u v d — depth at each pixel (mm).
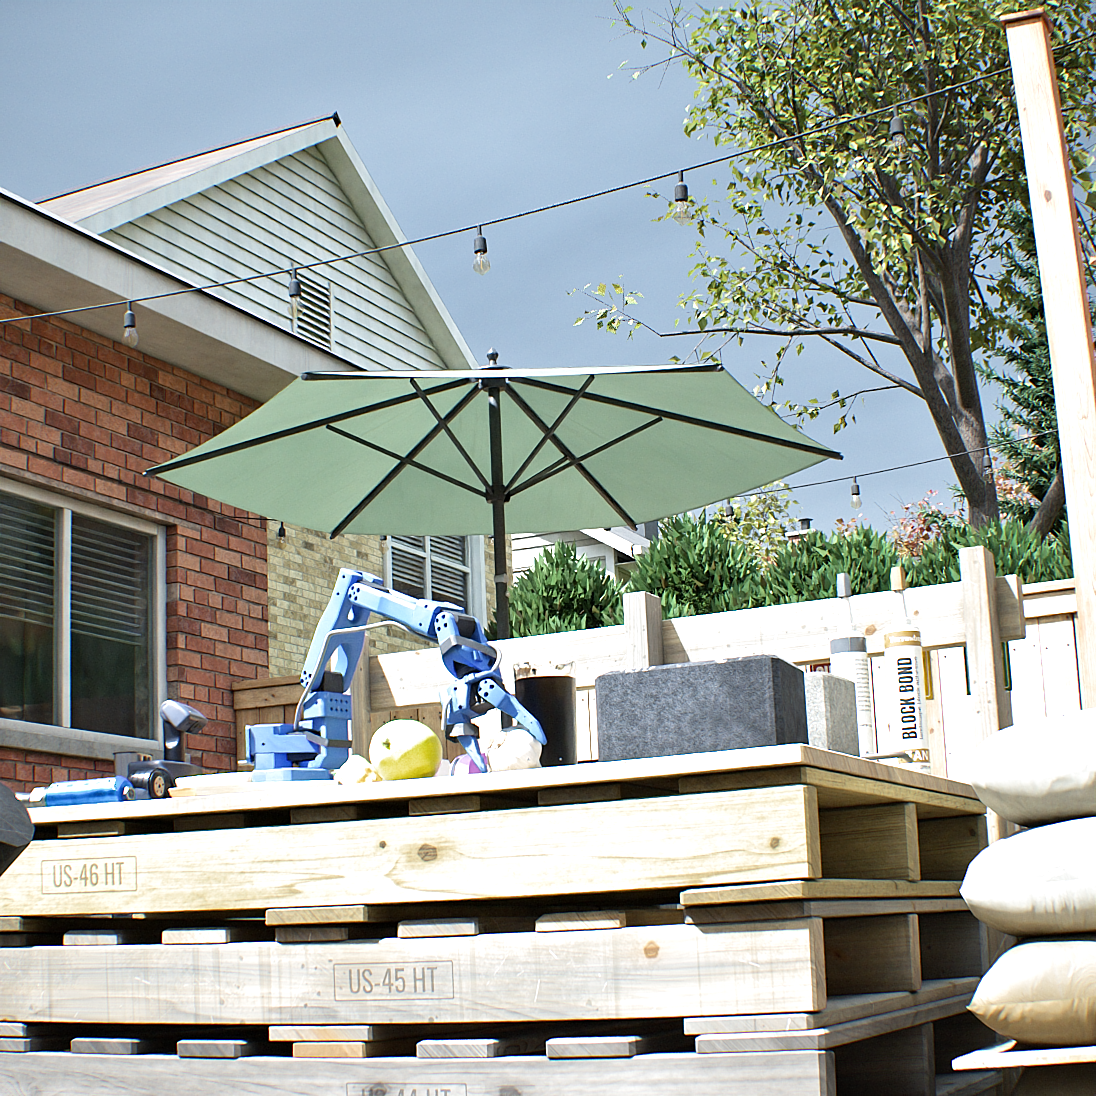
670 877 1782
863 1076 2042
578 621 9143
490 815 1878
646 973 1790
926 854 2434
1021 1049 1728
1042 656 7123
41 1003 2100
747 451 6206
